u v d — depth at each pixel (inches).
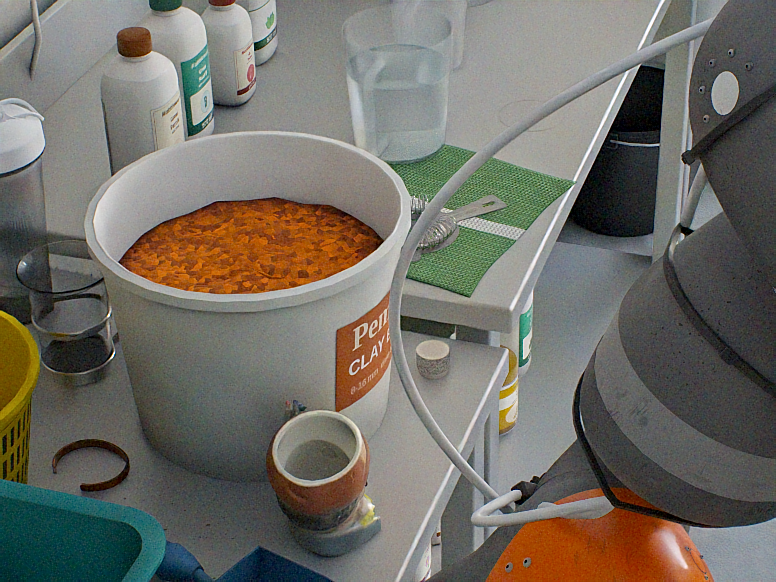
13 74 74.45
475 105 77.23
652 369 34.14
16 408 54.60
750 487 34.55
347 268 58.99
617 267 112.66
